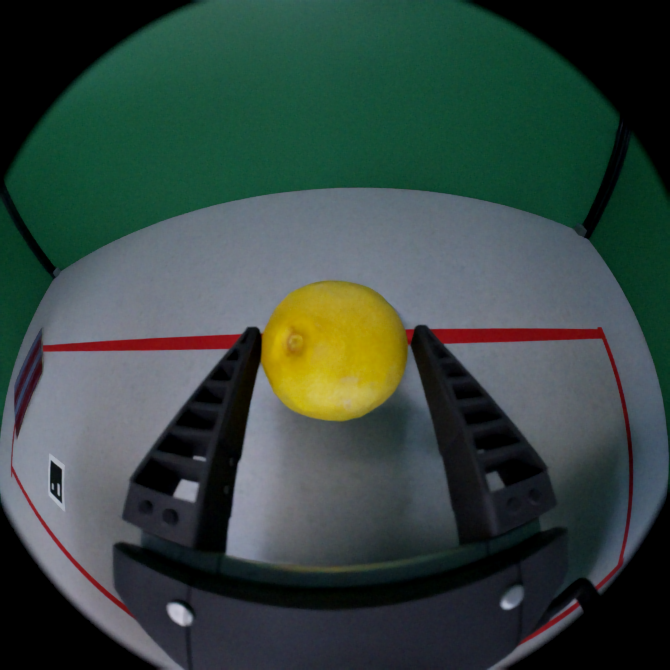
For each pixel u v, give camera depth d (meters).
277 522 0.163
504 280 0.279
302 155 0.358
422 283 0.279
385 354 0.083
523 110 0.188
